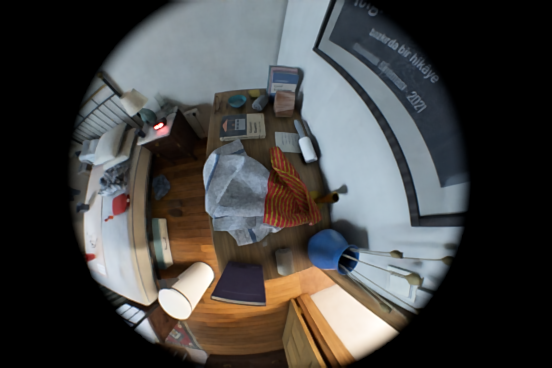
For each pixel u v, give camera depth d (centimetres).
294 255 35.0
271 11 26.9
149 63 33.0
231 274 24.3
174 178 121.5
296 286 101.4
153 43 23.0
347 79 18.8
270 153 44.2
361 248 23.9
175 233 103.1
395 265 12.4
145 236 66.3
